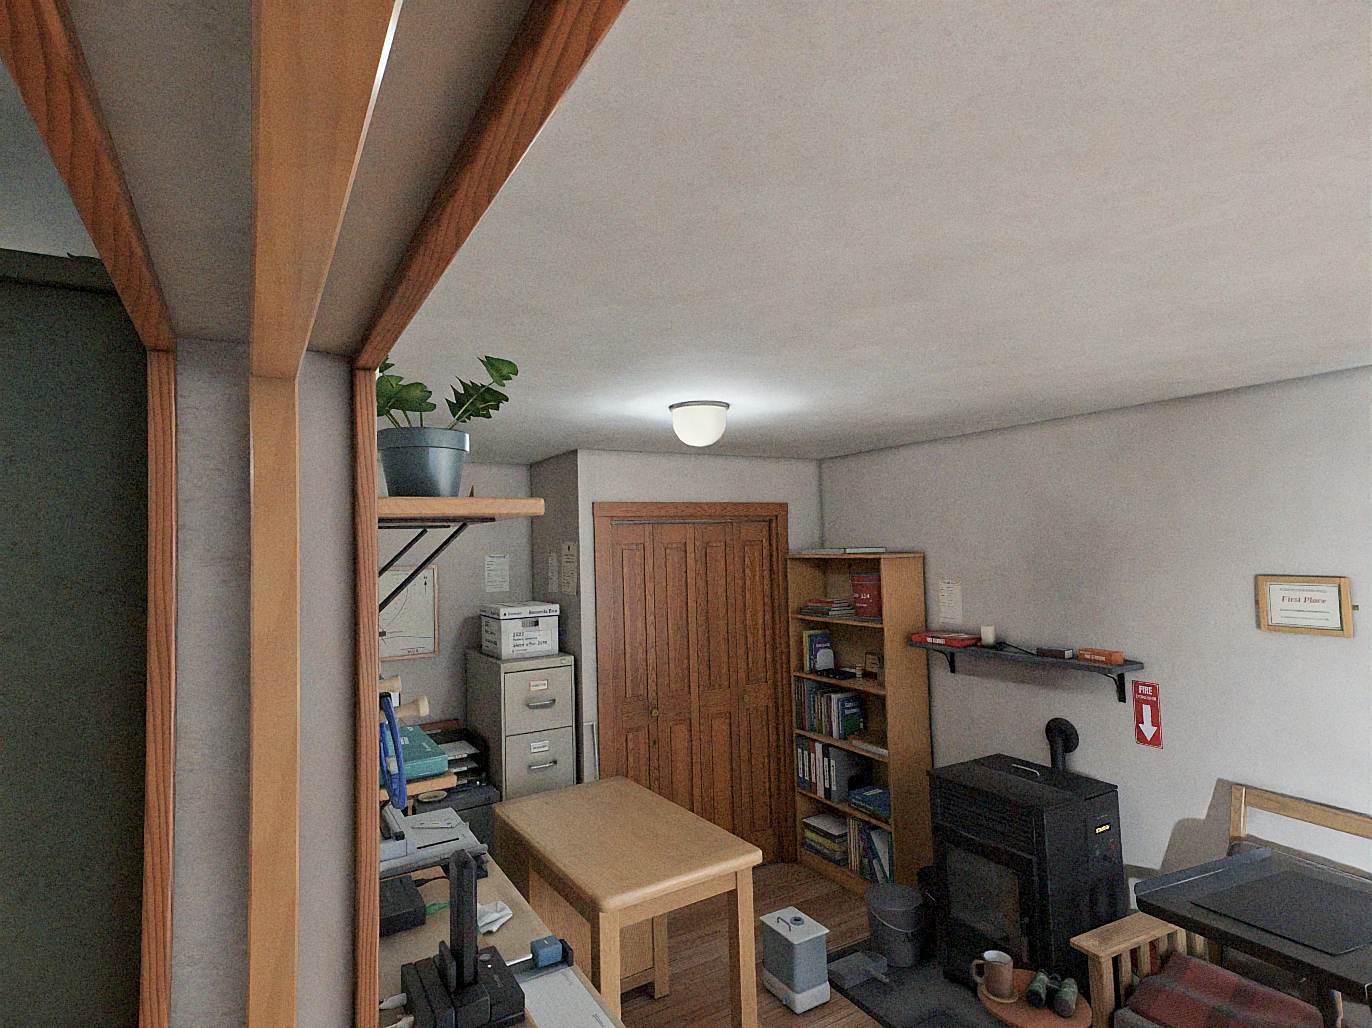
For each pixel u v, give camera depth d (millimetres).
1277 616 2598
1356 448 2426
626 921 2398
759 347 1922
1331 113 934
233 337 576
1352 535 2434
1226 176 1083
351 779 618
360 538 616
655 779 3991
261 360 522
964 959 3078
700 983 3210
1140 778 2995
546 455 4049
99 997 596
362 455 620
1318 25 772
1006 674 3505
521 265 1323
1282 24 767
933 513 3868
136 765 612
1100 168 1042
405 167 328
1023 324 1790
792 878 4163
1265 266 1459
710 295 1509
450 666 4173
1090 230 1251
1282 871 1417
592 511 3840
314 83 218
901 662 3789
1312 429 2520
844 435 3597
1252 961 2459
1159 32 768
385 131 300
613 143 933
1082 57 801
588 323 1675
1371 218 1255
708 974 3274
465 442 1005
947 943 3160
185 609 566
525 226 1165
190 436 573
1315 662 2517
